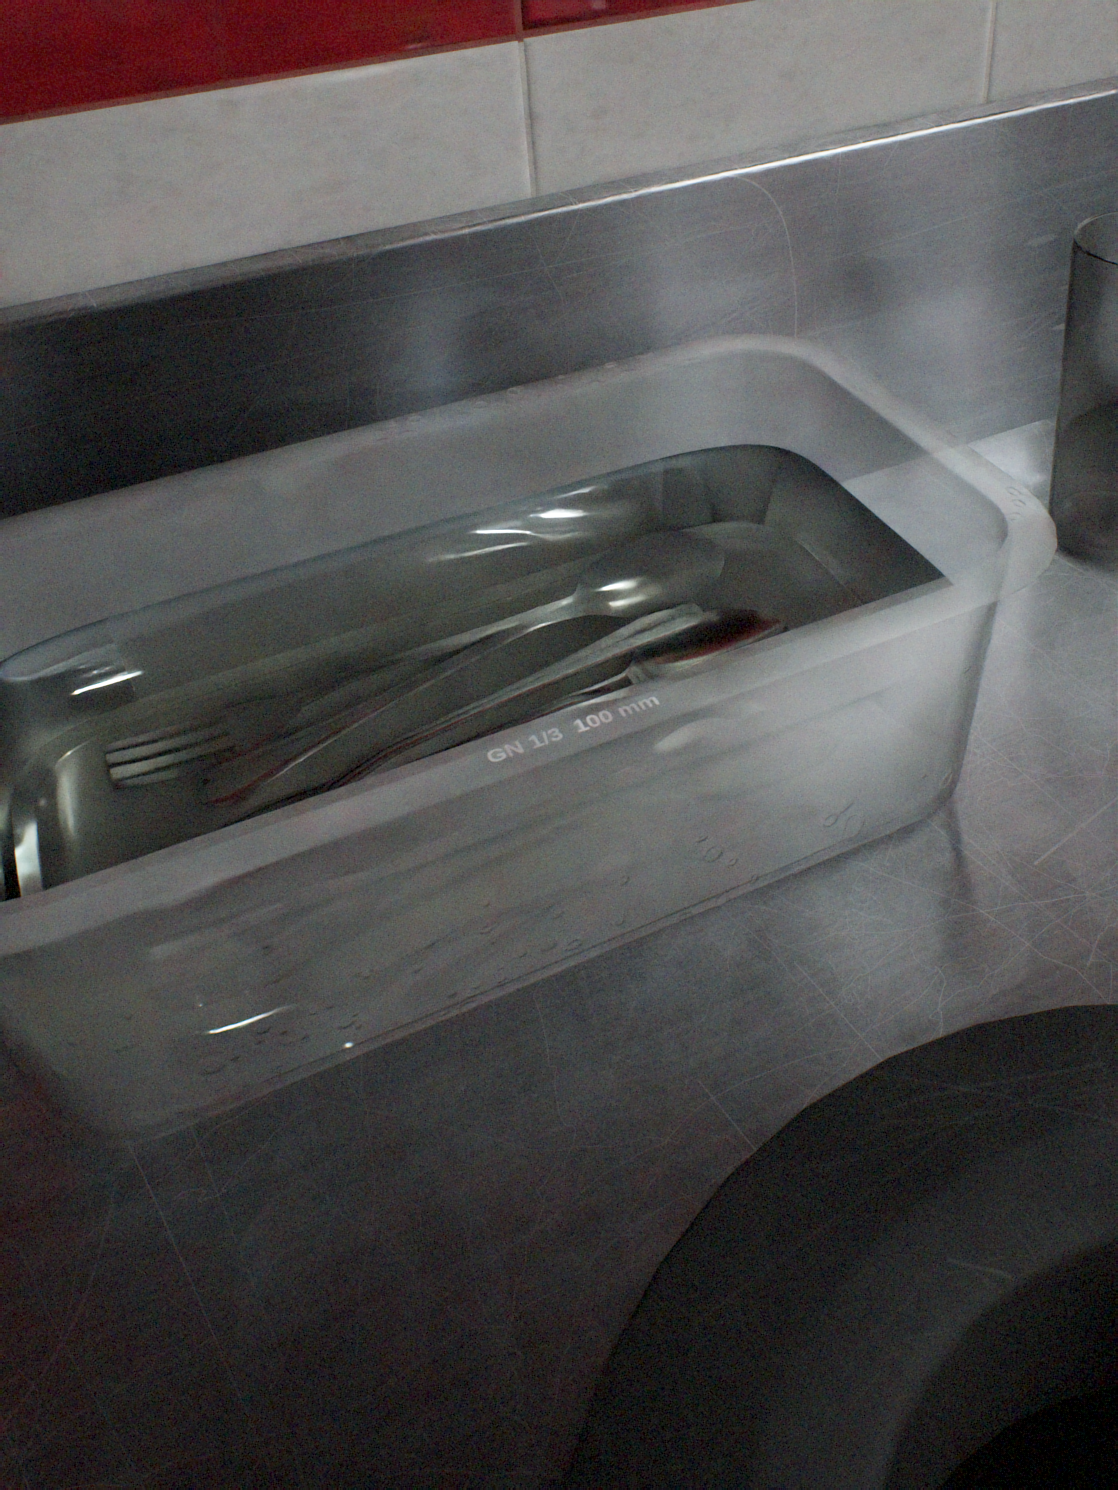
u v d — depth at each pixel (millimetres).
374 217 466
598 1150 344
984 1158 326
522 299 484
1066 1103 338
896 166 528
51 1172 345
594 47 471
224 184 439
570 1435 290
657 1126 349
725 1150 342
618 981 386
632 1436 284
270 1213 334
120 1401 300
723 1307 304
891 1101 345
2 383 420
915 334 574
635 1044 369
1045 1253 311
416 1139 348
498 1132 349
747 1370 291
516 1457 287
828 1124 341
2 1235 332
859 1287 303
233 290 437
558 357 503
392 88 447
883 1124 339
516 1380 300
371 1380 301
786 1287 305
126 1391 301
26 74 399
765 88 508
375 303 461
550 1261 321
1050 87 566
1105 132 566
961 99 549
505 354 492
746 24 492
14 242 420
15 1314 316
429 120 458
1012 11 540
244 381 454
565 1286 316
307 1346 308
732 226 508
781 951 392
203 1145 349
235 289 437
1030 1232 313
